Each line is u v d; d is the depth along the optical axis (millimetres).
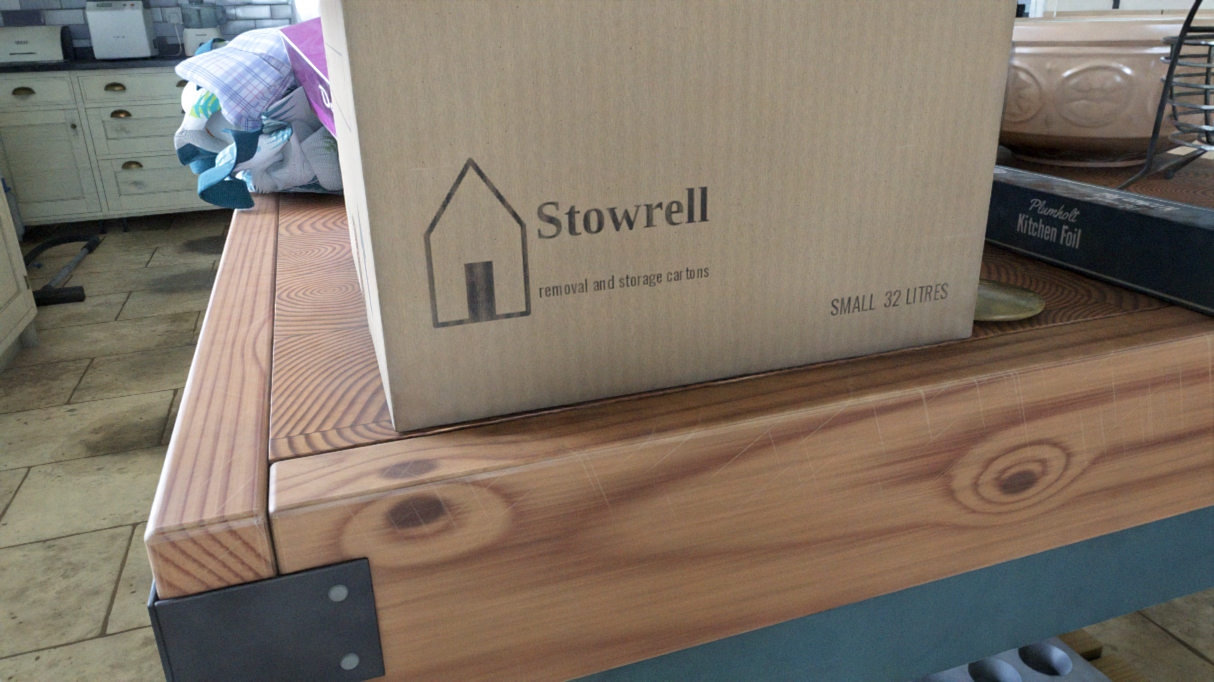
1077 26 862
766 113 403
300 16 1284
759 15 387
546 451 379
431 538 367
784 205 423
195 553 334
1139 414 494
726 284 427
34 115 4383
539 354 407
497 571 384
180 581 336
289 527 344
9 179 4439
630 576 410
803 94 406
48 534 1942
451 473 363
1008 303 519
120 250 4385
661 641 430
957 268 471
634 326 418
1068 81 894
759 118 403
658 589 418
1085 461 492
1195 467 528
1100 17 1123
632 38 372
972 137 445
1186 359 492
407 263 372
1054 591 587
